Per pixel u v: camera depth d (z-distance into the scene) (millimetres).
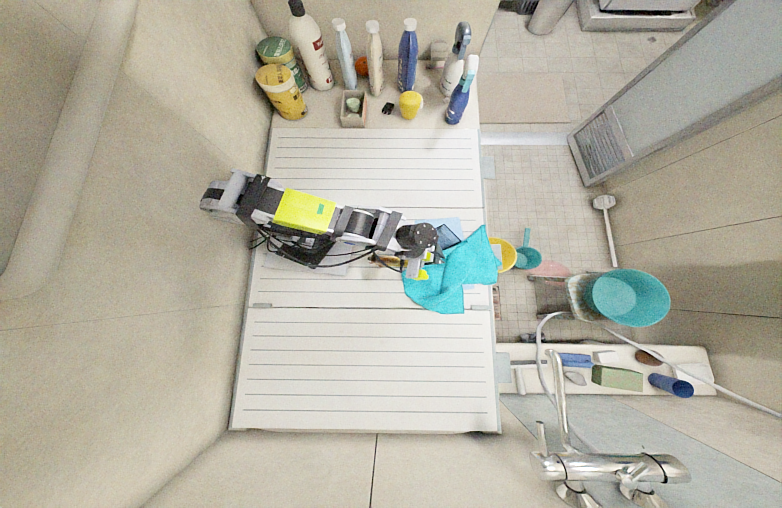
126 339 401
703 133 943
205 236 566
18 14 281
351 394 652
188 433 527
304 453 566
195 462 534
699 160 954
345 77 798
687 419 730
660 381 852
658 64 948
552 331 1219
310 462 537
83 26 339
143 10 420
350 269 723
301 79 826
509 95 1502
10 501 280
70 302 330
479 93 1506
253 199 338
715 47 795
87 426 351
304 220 371
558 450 585
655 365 877
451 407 645
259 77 707
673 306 1035
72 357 333
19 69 282
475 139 814
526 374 903
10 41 275
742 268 833
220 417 626
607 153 1290
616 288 1012
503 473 511
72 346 333
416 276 491
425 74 887
